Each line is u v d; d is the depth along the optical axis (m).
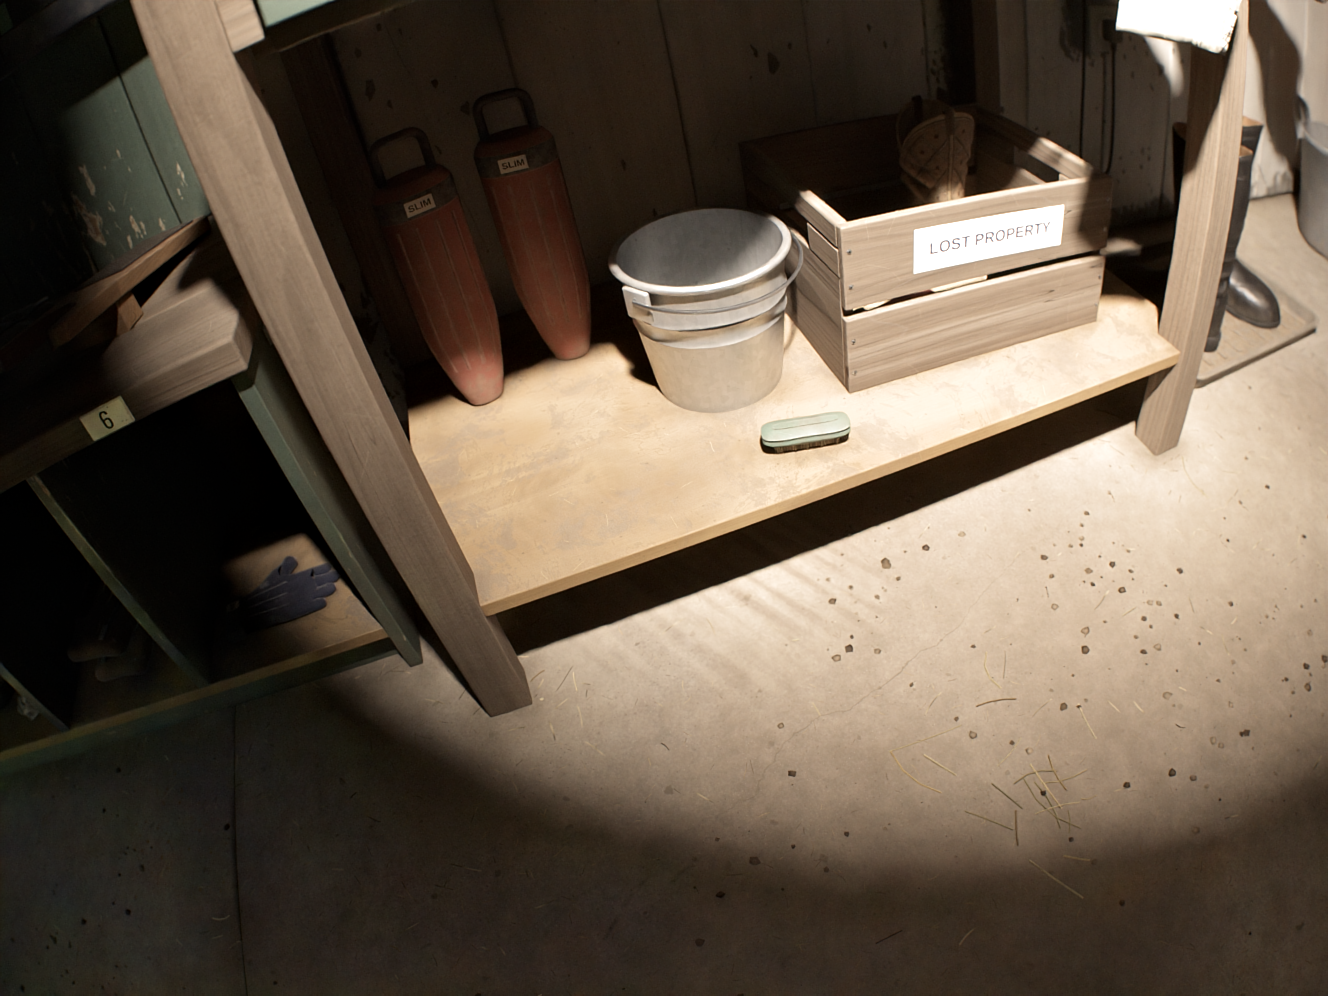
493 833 0.750
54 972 0.646
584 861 0.714
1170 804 0.610
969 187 1.009
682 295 0.743
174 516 0.890
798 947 0.617
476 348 0.892
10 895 0.727
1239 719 0.643
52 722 0.806
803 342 0.931
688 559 0.958
